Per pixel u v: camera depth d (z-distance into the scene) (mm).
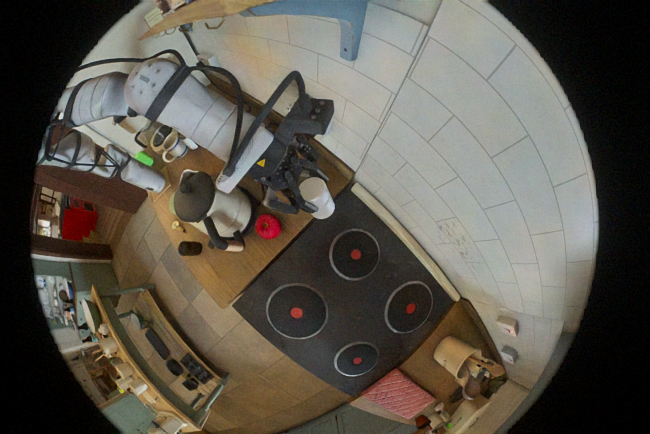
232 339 1335
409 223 478
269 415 1184
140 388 363
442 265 475
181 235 537
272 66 317
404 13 70
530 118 51
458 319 491
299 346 498
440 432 339
